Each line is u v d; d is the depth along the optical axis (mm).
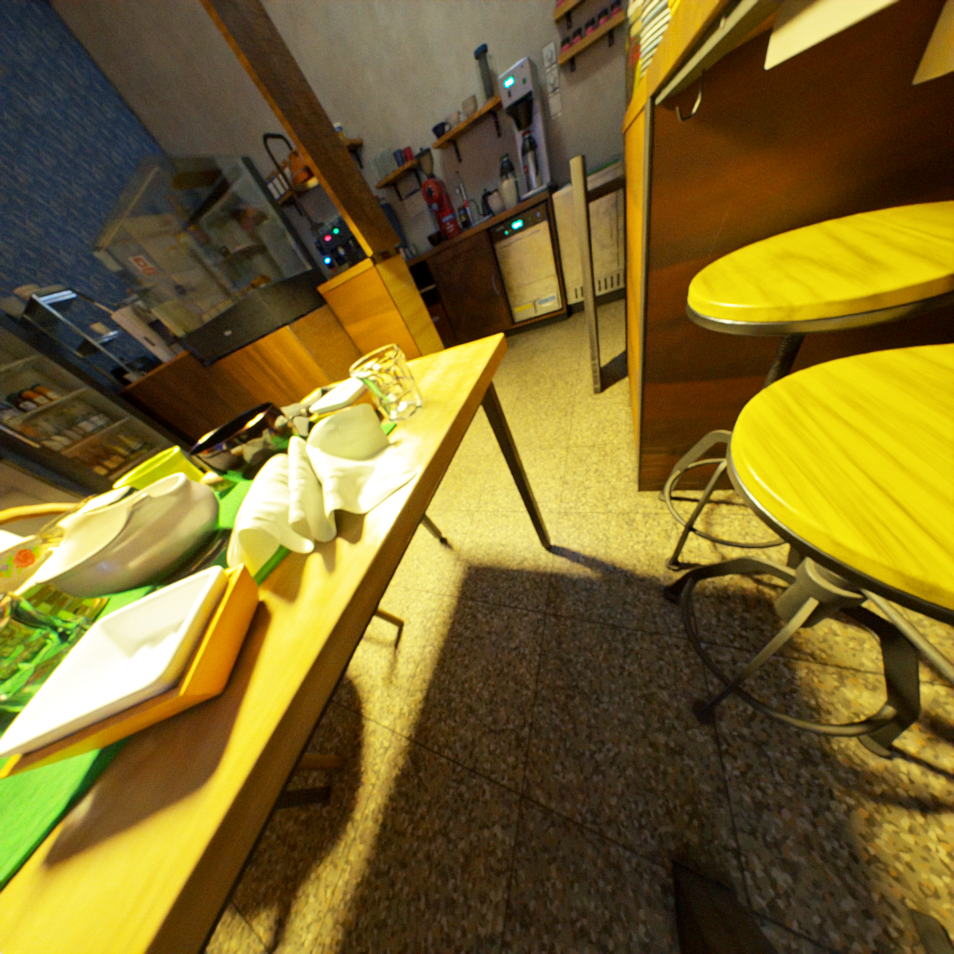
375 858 632
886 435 242
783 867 458
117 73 2541
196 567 312
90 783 184
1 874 161
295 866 671
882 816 458
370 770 749
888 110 376
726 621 698
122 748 196
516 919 514
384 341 1679
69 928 135
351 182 1285
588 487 1143
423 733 763
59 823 174
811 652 611
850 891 427
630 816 547
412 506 285
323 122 1206
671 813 533
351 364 1726
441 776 689
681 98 411
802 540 230
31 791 193
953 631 562
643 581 828
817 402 289
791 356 465
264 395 1835
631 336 1143
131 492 351
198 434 2542
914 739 495
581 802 581
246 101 2448
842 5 113
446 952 516
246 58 976
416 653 923
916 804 455
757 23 193
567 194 2004
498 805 621
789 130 407
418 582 1120
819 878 442
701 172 456
